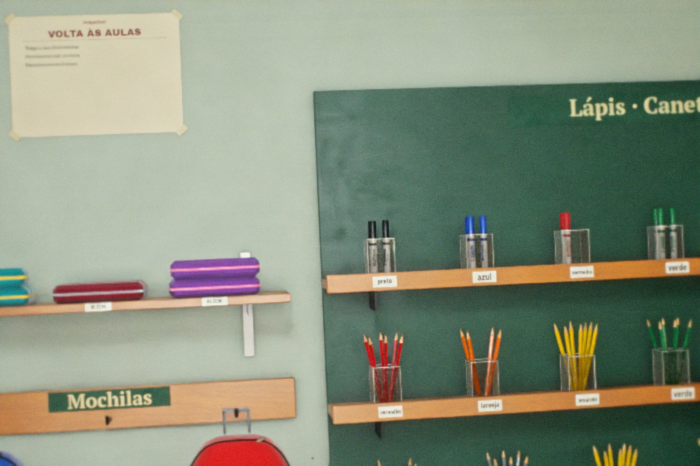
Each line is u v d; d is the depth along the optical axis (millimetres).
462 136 3091
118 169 3013
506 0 3128
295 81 3065
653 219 3091
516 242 3104
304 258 3063
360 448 3054
